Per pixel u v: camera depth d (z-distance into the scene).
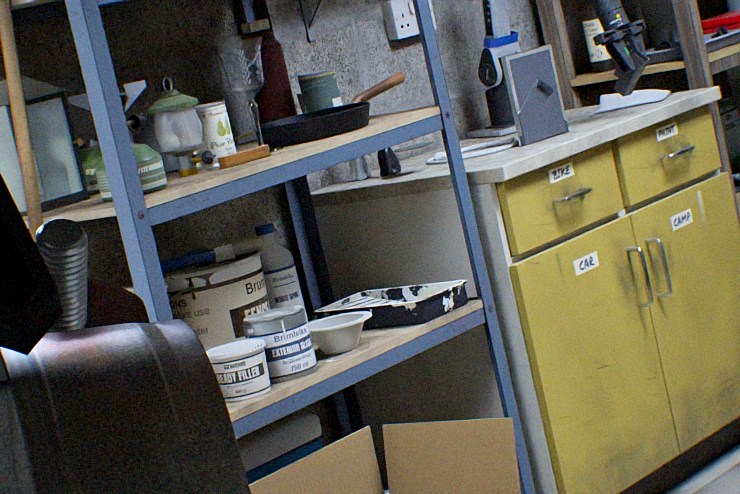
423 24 4.081
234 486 0.330
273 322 3.728
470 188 4.192
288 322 3.735
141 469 0.330
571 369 4.285
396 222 4.318
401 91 4.741
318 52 4.532
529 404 4.230
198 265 3.940
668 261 4.614
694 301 4.682
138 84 3.540
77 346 0.355
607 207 4.450
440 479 3.767
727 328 4.782
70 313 0.400
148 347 0.353
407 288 4.209
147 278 3.442
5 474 0.403
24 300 0.356
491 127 4.847
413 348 3.965
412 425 3.800
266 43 4.192
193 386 0.344
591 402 4.329
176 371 0.347
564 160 4.342
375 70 4.677
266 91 4.195
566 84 5.144
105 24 4.050
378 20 4.702
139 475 0.329
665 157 4.618
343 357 3.849
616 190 4.483
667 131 4.666
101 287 0.413
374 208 4.343
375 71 4.676
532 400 4.223
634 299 4.493
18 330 0.347
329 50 4.561
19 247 0.359
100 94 3.409
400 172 4.454
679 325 4.624
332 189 4.415
